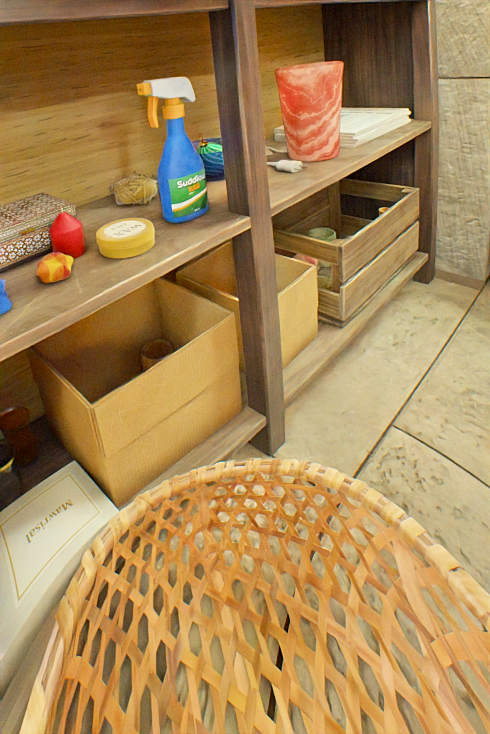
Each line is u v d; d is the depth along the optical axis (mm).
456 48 1092
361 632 574
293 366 862
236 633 567
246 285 708
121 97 871
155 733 536
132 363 887
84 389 821
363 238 958
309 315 905
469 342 963
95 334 825
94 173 847
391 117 1065
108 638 524
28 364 795
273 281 712
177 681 556
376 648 568
